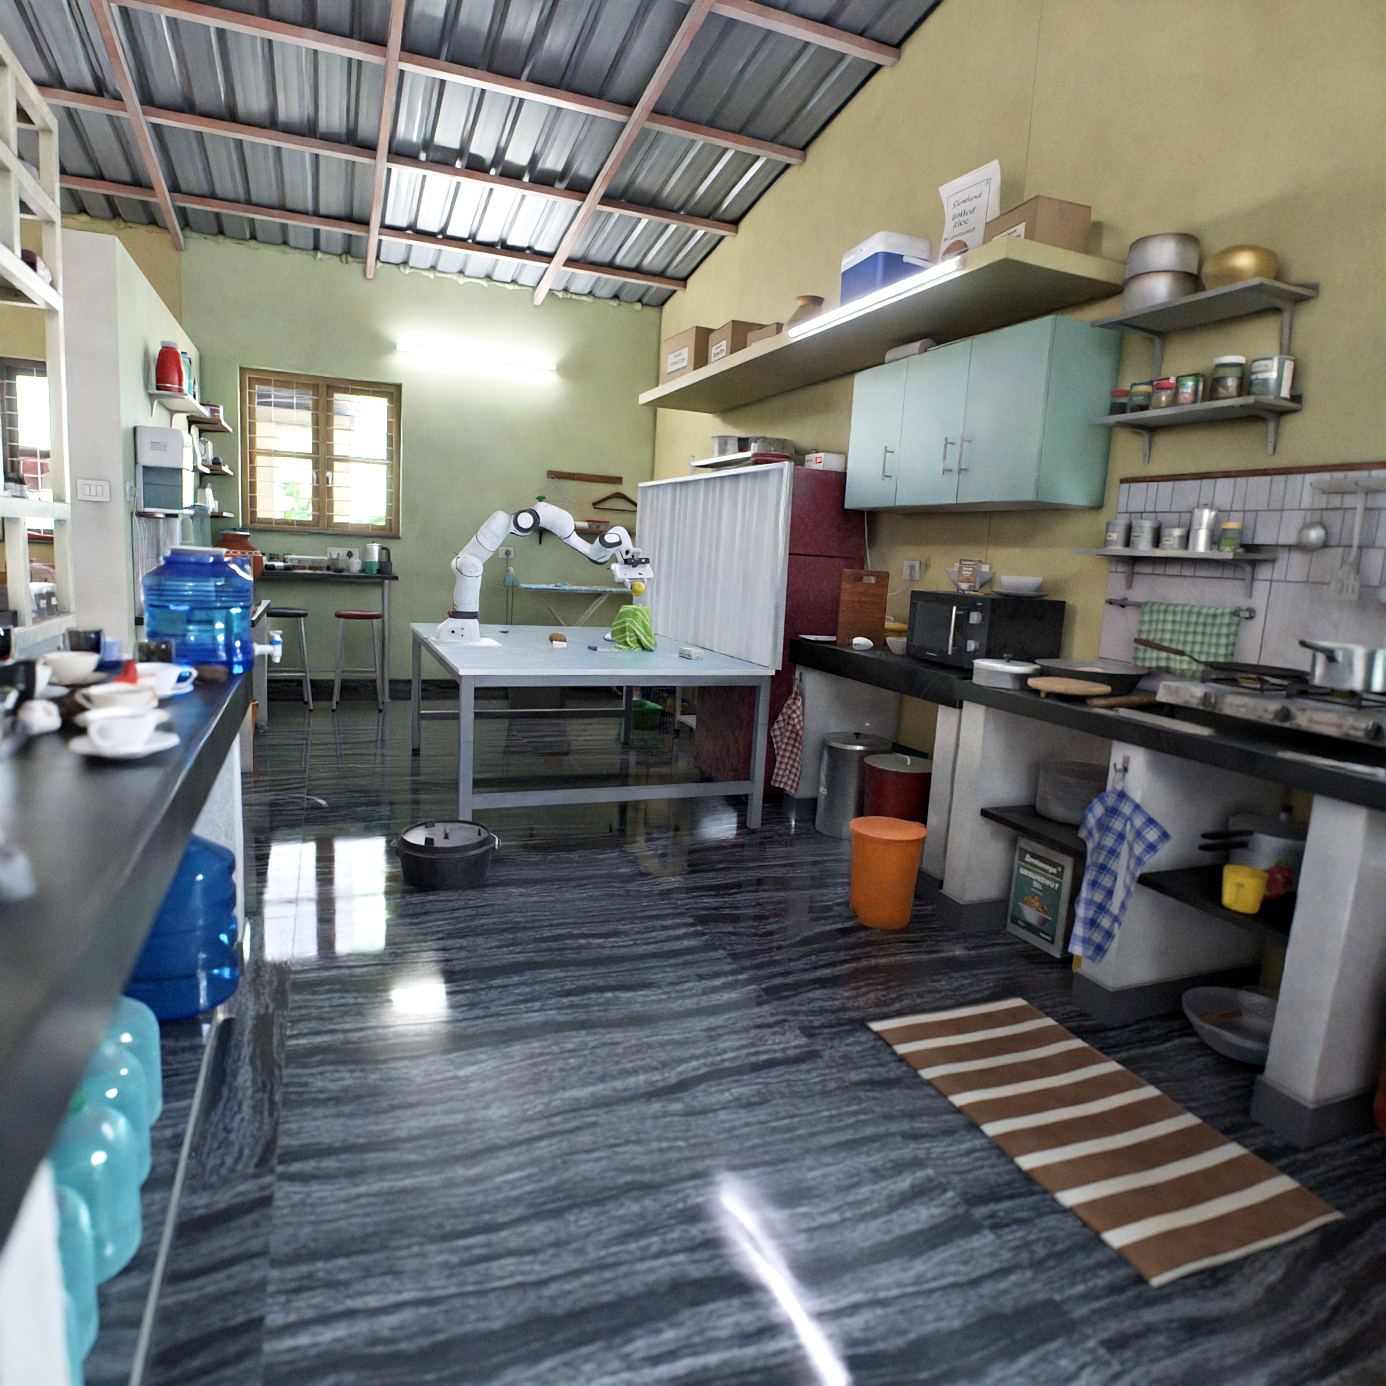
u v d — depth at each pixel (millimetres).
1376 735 1841
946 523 3904
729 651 4192
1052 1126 1909
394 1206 1572
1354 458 2330
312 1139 1734
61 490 2820
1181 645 2738
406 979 2396
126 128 4775
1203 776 2355
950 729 3083
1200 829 2386
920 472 3553
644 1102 1922
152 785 1212
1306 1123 1866
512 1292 1405
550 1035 2165
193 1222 1502
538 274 6602
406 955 2534
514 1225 1547
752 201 5575
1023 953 2790
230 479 6261
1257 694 2198
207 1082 1874
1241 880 2068
